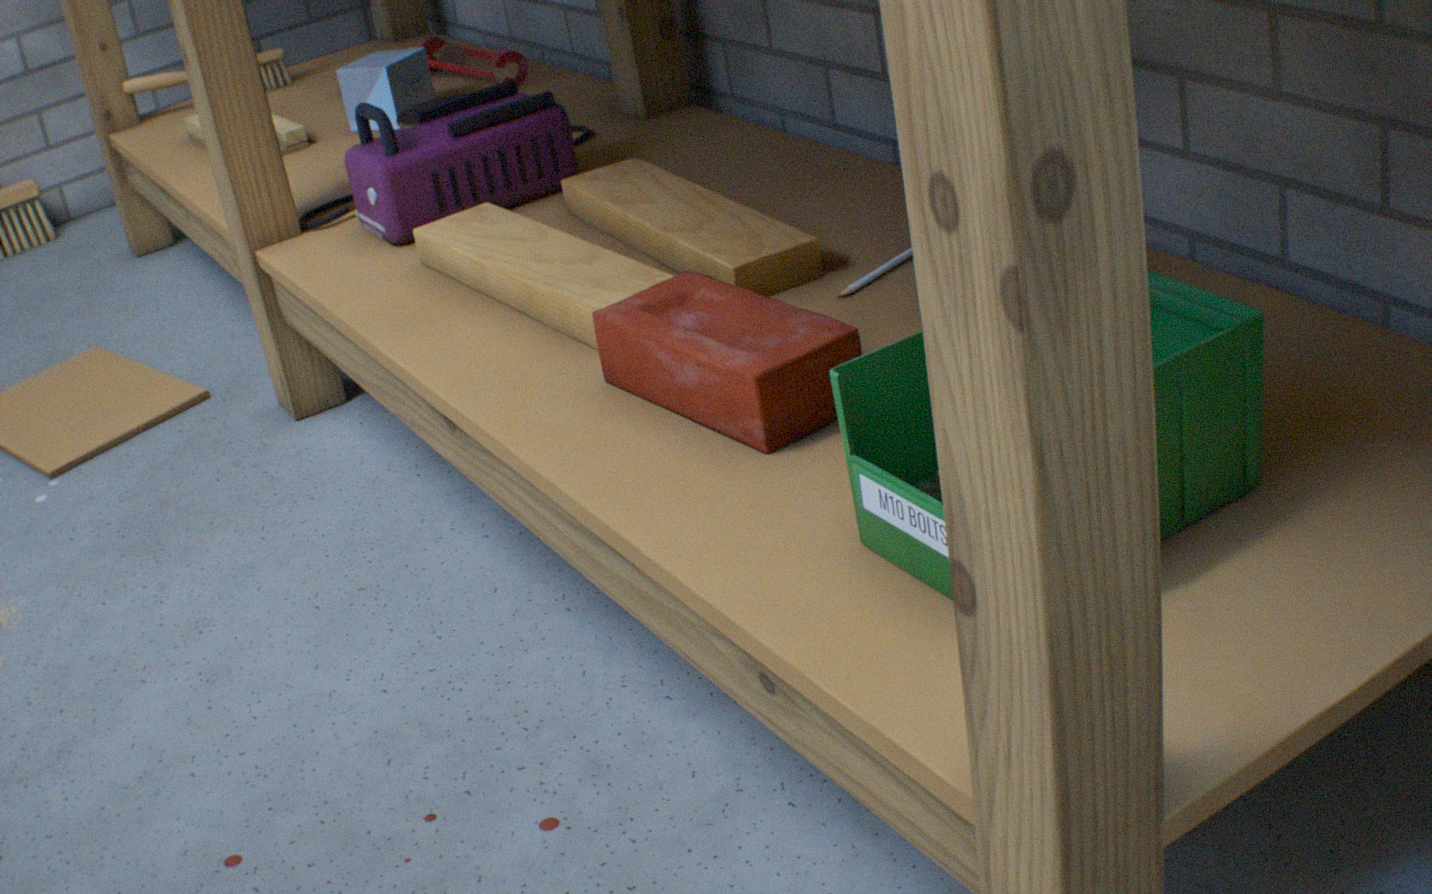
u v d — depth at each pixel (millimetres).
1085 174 624
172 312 2377
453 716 1351
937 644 957
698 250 1493
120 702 1444
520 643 1434
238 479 1824
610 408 1315
